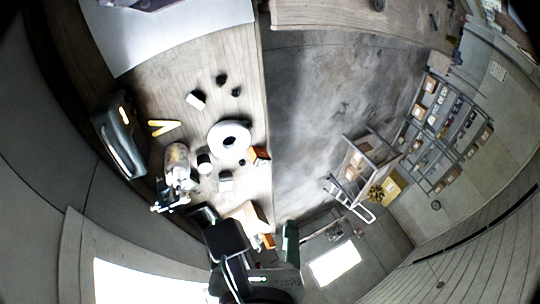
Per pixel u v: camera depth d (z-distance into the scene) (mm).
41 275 83
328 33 1265
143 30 279
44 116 167
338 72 1669
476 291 569
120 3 137
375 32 536
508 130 856
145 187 638
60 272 130
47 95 169
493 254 660
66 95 235
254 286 115
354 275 4046
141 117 469
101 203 353
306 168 2904
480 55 899
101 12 173
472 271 885
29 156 123
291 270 145
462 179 2250
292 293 121
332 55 1474
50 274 106
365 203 5437
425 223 3600
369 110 2437
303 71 1520
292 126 2037
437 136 2464
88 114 342
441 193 2930
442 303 972
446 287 1172
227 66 482
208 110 571
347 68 1664
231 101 584
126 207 477
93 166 358
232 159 801
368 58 1635
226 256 92
